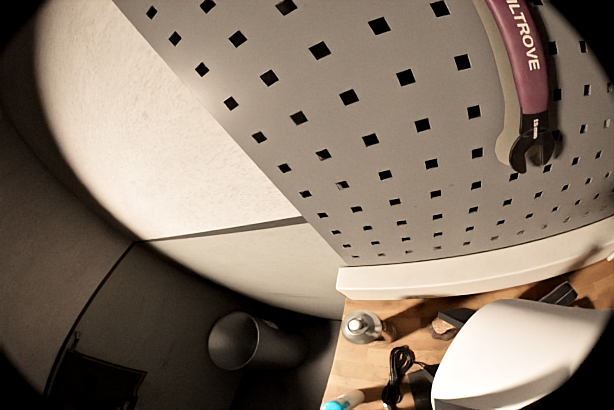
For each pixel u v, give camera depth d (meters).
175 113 0.157
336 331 1.038
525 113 0.059
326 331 1.069
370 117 0.111
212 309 0.995
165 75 0.125
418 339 0.267
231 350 0.880
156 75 0.125
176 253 0.612
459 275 0.200
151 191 0.293
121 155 0.233
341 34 0.074
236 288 0.846
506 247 0.186
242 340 1.006
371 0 0.054
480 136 0.094
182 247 0.514
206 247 0.439
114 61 0.112
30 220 0.369
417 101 0.093
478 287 0.196
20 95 0.150
